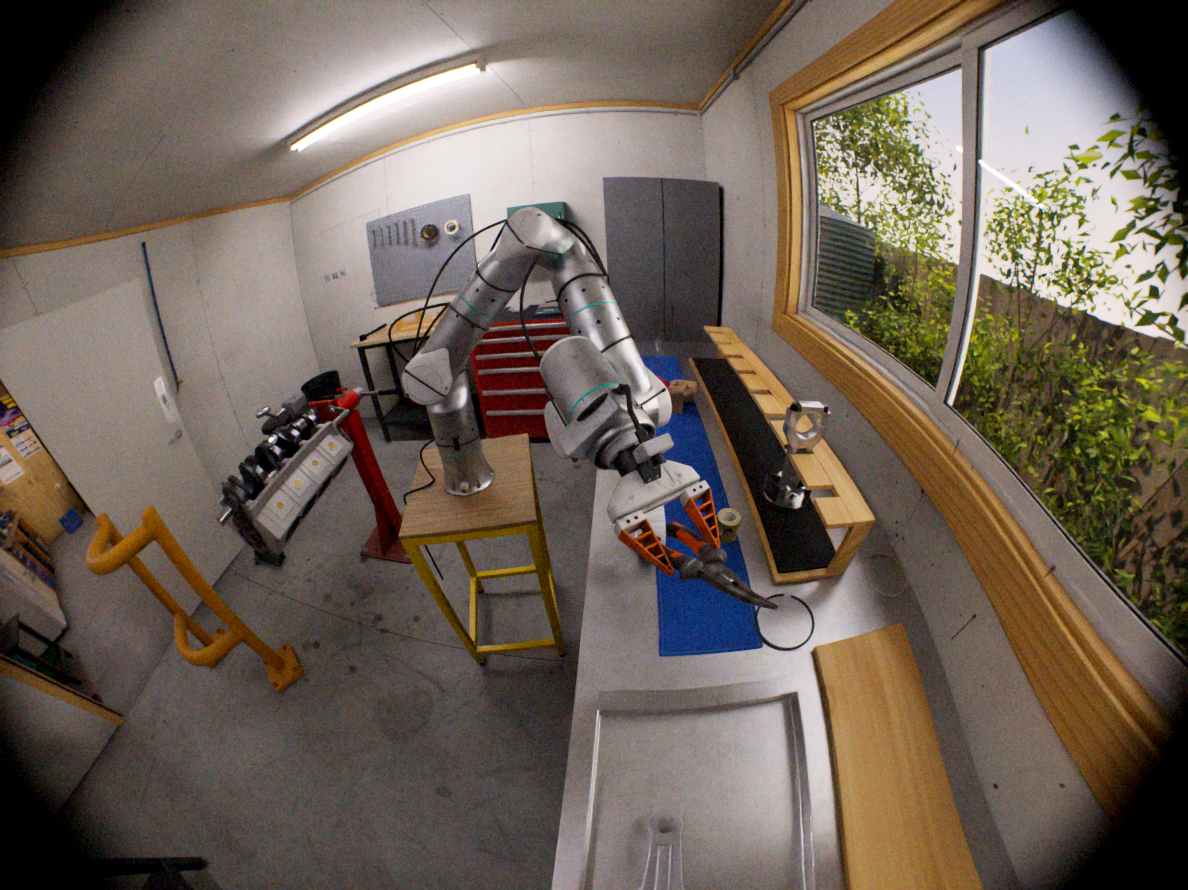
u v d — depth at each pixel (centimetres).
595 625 57.2
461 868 54.6
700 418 110.6
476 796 83.6
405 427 309.9
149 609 106.1
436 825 69.4
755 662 47.6
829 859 15.3
